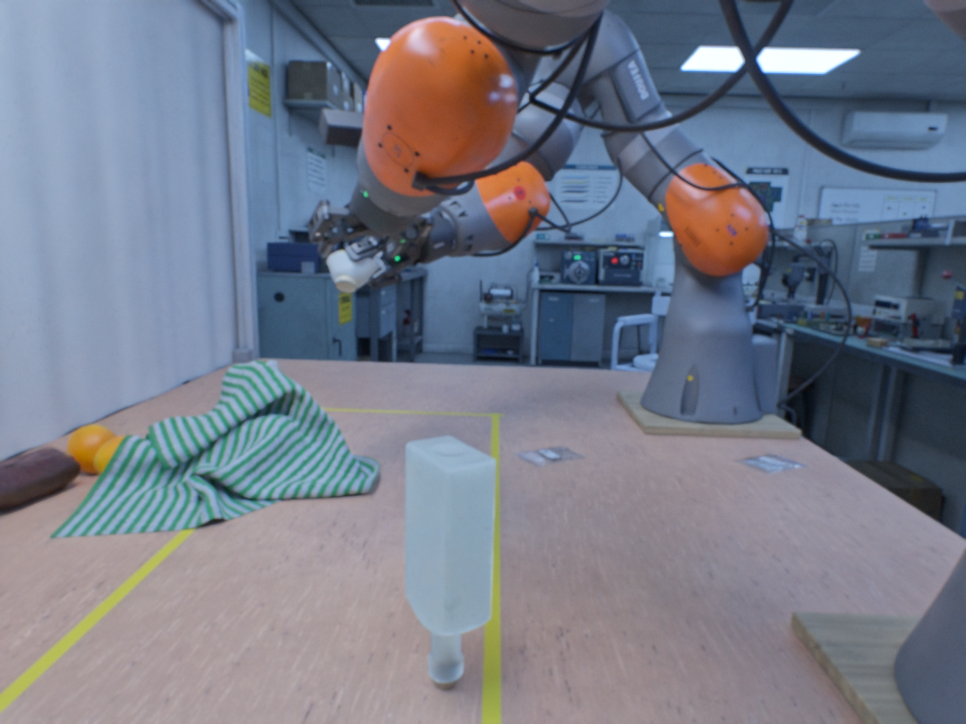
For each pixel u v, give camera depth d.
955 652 0.419
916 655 0.456
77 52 1.051
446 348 6.508
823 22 4.019
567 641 0.537
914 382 2.812
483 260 6.328
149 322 1.282
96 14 1.096
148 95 1.257
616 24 1.099
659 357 1.271
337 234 0.737
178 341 1.420
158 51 1.295
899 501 0.874
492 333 5.964
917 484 2.543
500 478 0.911
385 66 0.489
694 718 0.453
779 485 0.920
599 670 0.501
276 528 0.730
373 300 4.240
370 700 0.460
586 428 1.182
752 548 0.719
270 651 0.511
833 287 3.311
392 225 0.683
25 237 0.941
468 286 6.385
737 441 1.131
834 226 3.584
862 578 0.660
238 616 0.557
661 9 3.893
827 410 3.581
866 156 5.999
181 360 1.438
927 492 2.509
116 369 1.192
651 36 4.385
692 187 1.079
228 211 1.645
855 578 0.659
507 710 0.455
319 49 4.571
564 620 0.567
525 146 1.057
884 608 0.604
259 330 3.647
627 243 5.970
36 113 0.964
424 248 0.919
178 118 1.381
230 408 0.880
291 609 0.570
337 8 4.056
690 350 1.197
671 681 0.491
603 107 1.156
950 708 0.409
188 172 1.430
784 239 1.188
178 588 0.598
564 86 1.170
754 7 3.790
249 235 1.668
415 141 0.515
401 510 0.791
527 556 0.683
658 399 1.236
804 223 3.742
